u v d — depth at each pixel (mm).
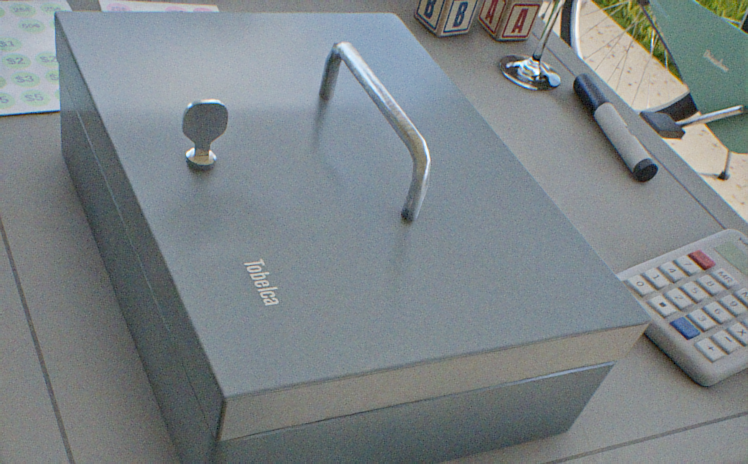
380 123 476
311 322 364
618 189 665
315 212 413
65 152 532
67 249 496
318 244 398
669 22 2012
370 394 368
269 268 381
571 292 416
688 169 708
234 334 351
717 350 537
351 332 366
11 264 479
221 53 488
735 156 2355
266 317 361
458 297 395
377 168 448
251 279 374
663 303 557
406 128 410
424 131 481
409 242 414
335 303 375
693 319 553
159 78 459
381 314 377
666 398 523
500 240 430
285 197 416
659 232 639
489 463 460
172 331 379
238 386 333
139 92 446
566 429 479
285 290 374
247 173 422
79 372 441
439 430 420
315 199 420
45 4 658
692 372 535
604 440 489
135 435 423
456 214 437
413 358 364
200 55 482
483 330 384
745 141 1882
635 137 689
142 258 404
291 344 354
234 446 358
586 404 464
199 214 394
